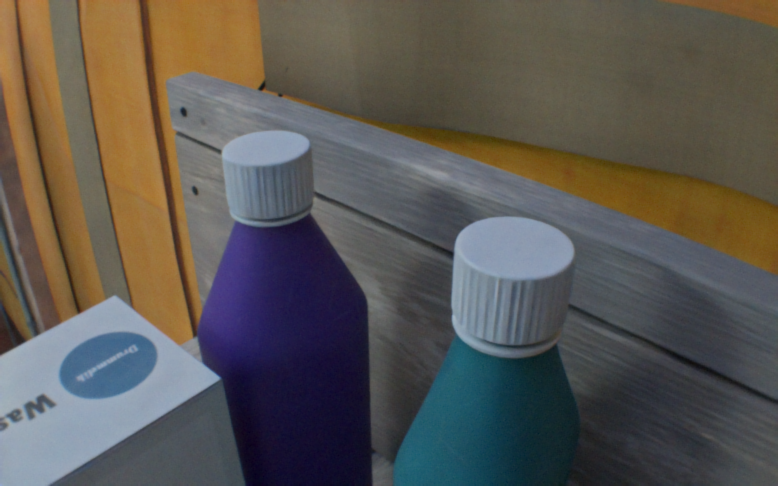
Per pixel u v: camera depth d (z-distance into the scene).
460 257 0.217
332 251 0.332
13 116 1.169
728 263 0.266
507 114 0.378
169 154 0.724
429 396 0.249
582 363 0.323
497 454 0.228
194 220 0.556
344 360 0.344
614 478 0.334
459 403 0.233
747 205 0.308
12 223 1.062
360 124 0.404
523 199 0.318
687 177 0.329
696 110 0.299
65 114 0.922
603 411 0.324
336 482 0.382
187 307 0.840
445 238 0.357
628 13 0.298
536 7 0.335
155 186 0.781
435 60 0.391
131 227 0.889
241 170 0.286
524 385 0.226
